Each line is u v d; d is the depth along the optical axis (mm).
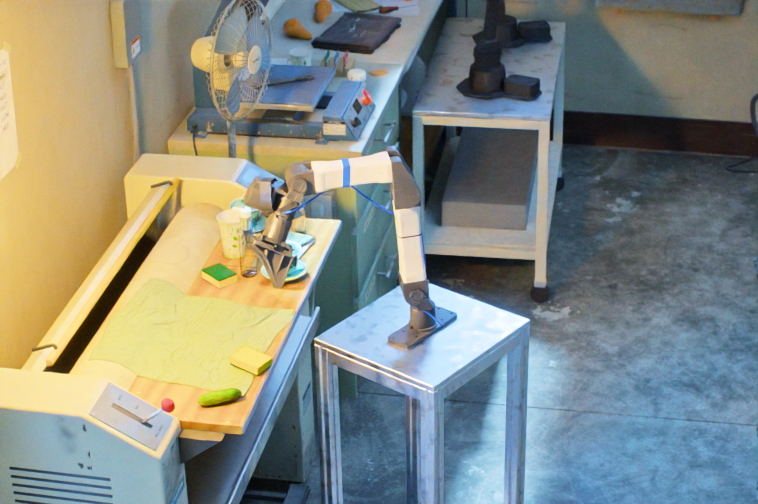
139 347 3859
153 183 4539
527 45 6238
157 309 4006
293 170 3773
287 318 4006
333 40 5754
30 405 3501
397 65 5631
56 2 4134
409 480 4514
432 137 6663
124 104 4717
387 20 5946
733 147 7045
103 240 4633
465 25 6450
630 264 6207
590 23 6920
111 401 3542
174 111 5190
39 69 4064
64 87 4243
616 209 6627
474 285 6087
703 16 6804
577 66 7022
